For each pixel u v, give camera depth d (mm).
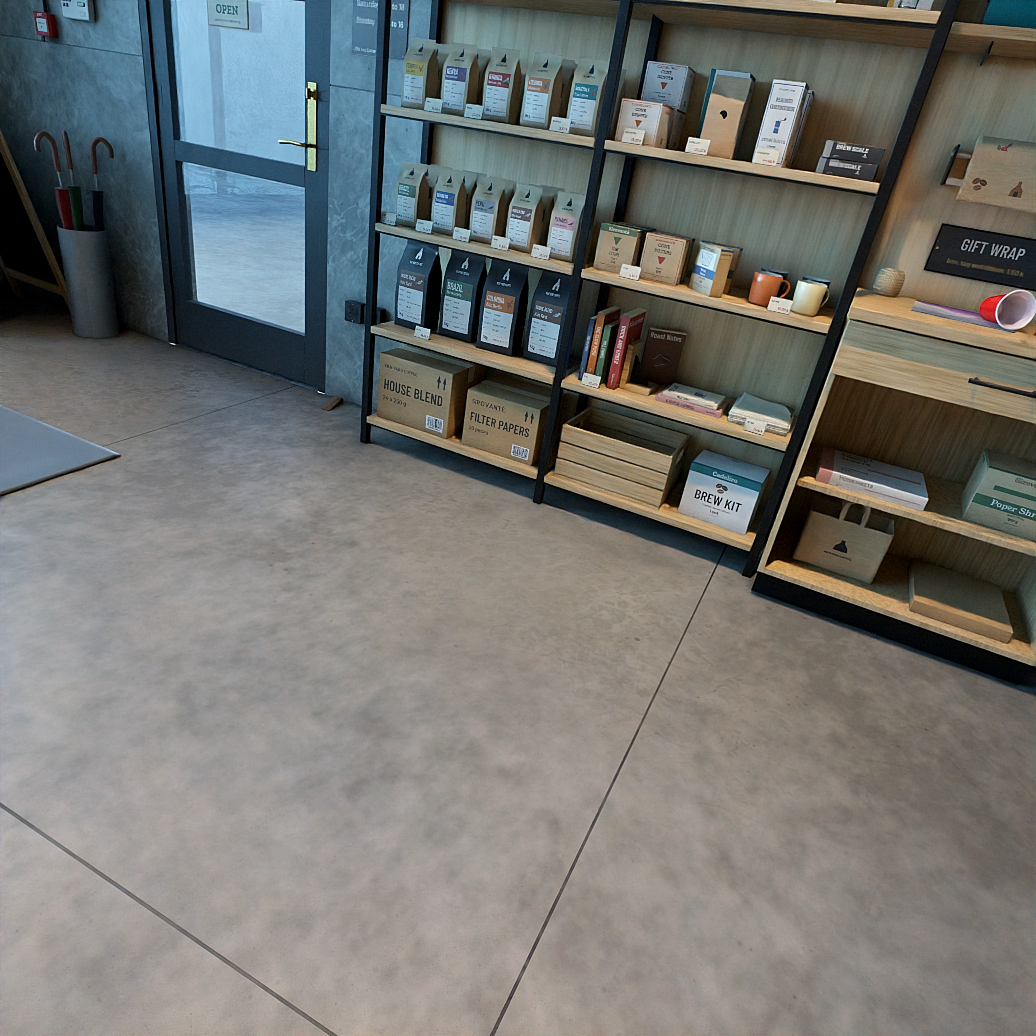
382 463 2733
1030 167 1820
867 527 2260
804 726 1758
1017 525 1921
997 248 2006
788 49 2046
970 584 2214
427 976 1115
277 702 1575
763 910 1300
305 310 3183
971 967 1261
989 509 1940
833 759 1671
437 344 2550
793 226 2210
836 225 2159
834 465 2096
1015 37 1662
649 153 2005
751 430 2189
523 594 2088
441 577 2104
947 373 1772
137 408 2852
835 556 2217
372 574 2065
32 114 3439
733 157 2150
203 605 1831
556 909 1244
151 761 1391
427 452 2886
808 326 1996
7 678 1523
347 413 3130
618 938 1214
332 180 2861
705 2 1815
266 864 1239
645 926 1240
